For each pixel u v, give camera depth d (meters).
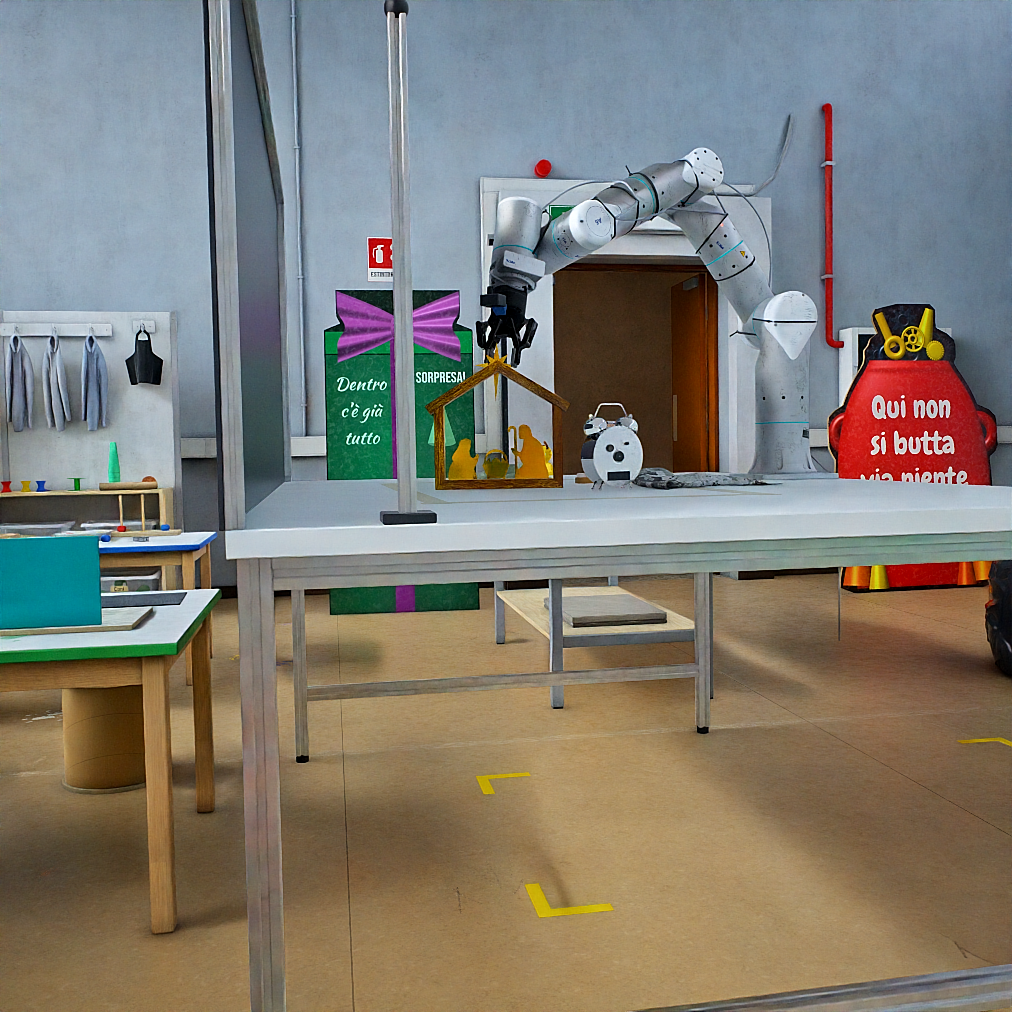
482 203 6.416
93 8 6.016
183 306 6.184
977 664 4.066
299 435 6.341
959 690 3.646
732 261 2.375
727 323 6.813
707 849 2.247
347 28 6.276
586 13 6.533
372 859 2.225
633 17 6.588
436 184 6.417
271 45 6.202
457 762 2.907
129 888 2.097
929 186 7.007
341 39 6.273
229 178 1.046
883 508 1.235
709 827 2.377
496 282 2.133
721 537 1.164
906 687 3.704
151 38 6.080
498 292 2.112
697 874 2.117
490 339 2.119
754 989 1.665
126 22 6.051
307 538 1.077
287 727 3.311
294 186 6.265
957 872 2.104
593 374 9.013
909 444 6.165
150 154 6.110
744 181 6.772
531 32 6.477
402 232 1.115
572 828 2.386
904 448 6.157
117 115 6.067
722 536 1.164
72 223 6.051
